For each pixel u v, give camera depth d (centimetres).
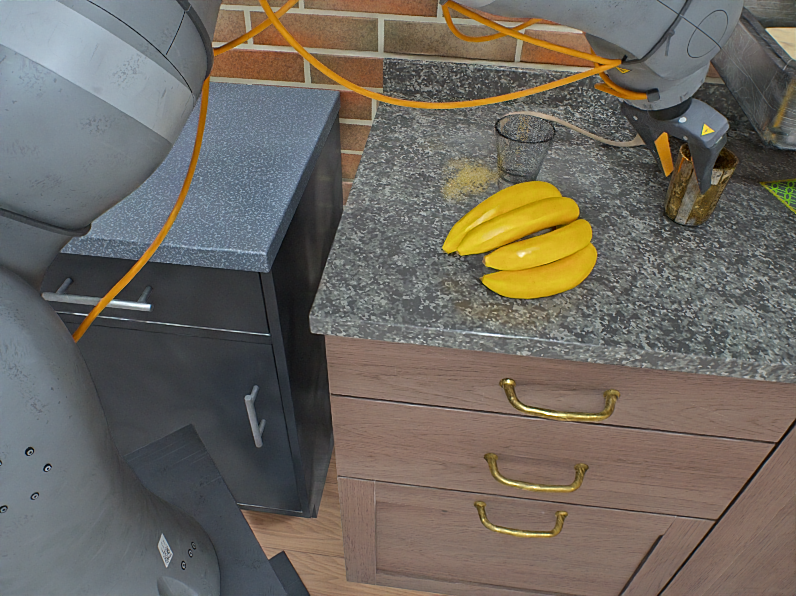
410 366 76.1
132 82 33.5
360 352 75.4
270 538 139.1
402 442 87.4
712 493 86.8
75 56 31.5
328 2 108.2
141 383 107.6
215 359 100.4
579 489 90.1
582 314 71.7
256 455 119.0
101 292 92.8
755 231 84.7
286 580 130.9
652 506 91.0
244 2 109.9
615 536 99.8
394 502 99.3
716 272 77.9
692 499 88.5
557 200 73.2
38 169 33.6
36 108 31.5
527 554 107.7
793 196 91.4
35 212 37.1
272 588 63.6
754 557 99.3
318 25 111.1
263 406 107.6
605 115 109.7
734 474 83.1
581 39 107.1
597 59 56.2
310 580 132.4
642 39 51.0
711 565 101.1
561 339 68.6
